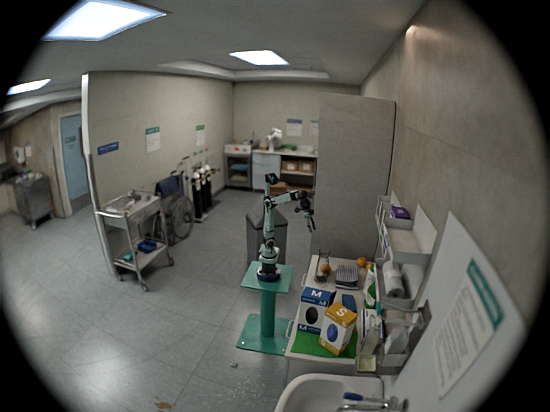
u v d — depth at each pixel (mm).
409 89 1126
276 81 5257
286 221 2886
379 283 1024
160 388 1541
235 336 2173
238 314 2444
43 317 1844
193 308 2475
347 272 1556
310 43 1826
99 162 2399
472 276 442
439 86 704
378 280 1044
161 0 800
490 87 366
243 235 3960
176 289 2728
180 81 3593
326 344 1087
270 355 1983
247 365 1873
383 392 824
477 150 476
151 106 3091
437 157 776
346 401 877
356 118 1583
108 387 1400
